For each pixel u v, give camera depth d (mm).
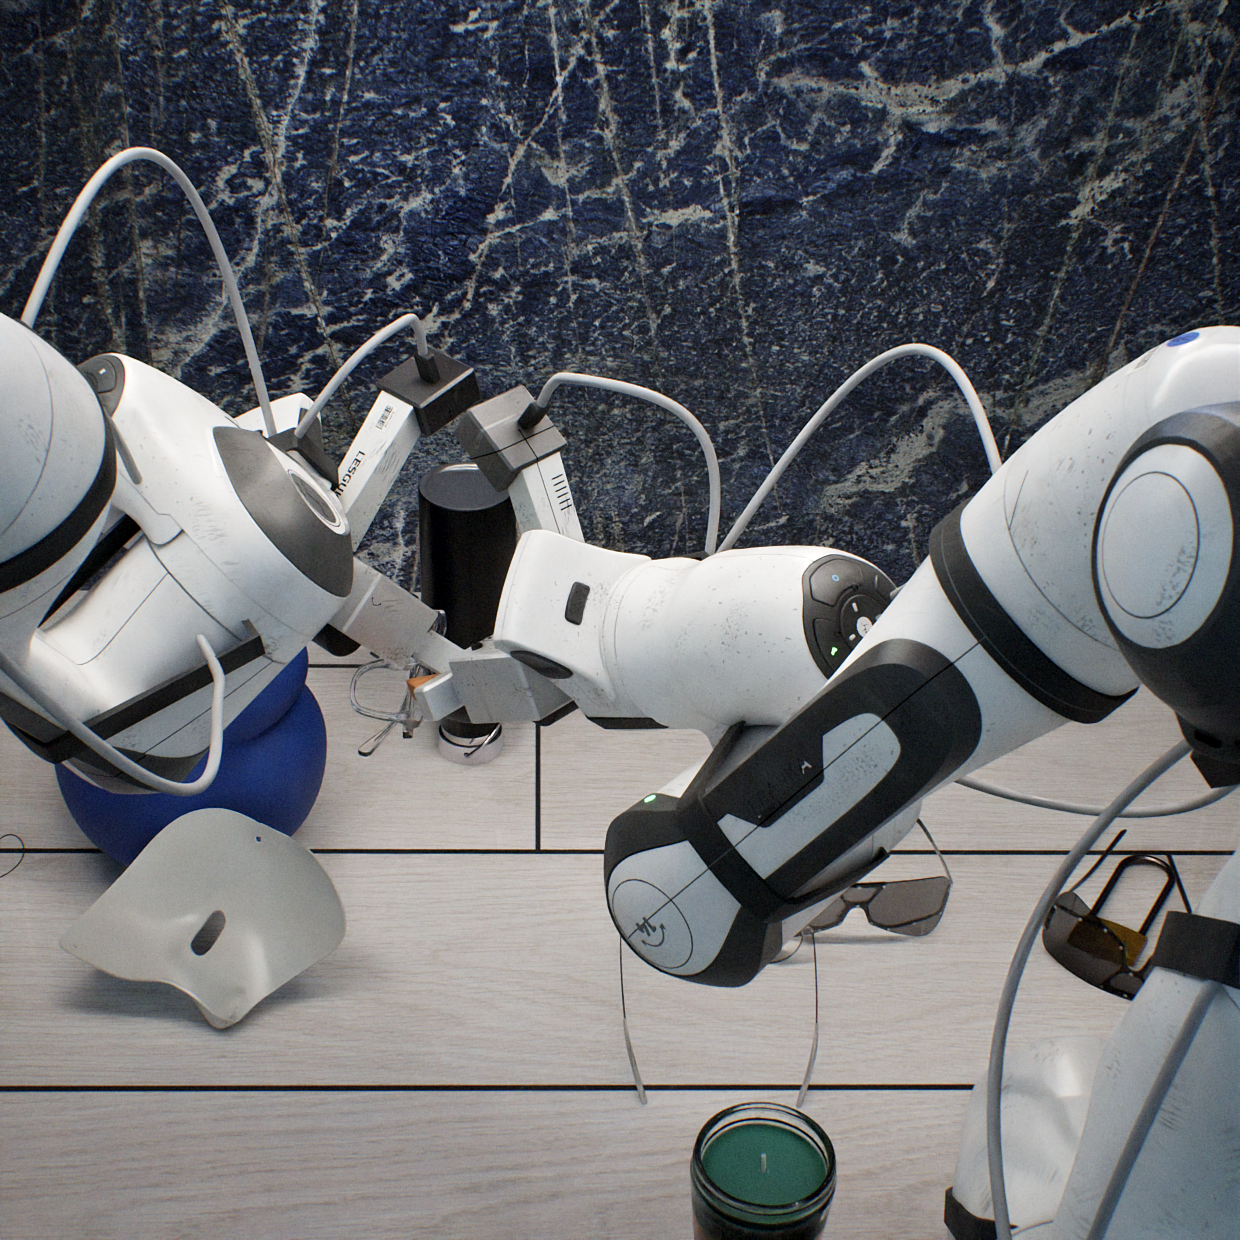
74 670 1011
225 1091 1432
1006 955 1558
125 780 1050
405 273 1758
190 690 1035
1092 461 827
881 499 1890
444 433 1842
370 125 1687
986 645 876
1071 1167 866
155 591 1034
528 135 1694
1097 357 1816
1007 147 1709
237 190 1714
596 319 1785
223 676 1019
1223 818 1693
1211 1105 748
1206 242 1759
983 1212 878
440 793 1697
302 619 1050
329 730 1761
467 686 1174
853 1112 1429
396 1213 1350
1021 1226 854
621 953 1503
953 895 1610
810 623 999
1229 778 729
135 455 1045
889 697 895
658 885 1005
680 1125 1416
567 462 1861
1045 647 870
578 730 1769
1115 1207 754
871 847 1060
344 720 1773
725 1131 1245
